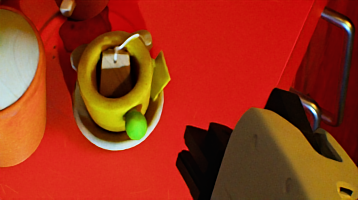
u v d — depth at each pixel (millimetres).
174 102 704
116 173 683
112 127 679
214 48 722
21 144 664
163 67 689
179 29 731
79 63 678
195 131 524
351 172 419
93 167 685
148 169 683
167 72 686
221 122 695
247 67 714
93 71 682
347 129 1311
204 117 698
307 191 391
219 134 511
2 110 627
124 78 682
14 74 628
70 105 708
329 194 390
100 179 681
